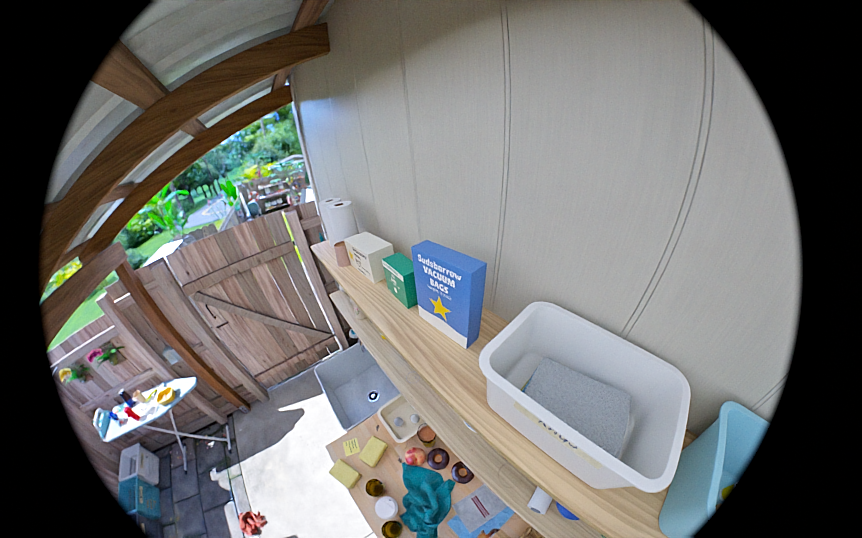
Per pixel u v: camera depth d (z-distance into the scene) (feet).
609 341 1.033
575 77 0.747
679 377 0.709
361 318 3.541
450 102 1.368
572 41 0.655
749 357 0.435
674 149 0.567
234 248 4.757
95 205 1.110
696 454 0.498
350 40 1.818
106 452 2.153
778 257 0.290
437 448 2.877
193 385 3.934
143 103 1.071
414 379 2.597
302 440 5.396
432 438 2.807
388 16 1.315
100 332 2.645
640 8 0.348
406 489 2.459
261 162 67.470
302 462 4.831
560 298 1.349
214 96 1.655
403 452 2.935
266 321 5.878
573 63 0.715
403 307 2.119
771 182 0.255
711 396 0.619
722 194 0.461
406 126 1.824
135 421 2.670
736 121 0.299
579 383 1.056
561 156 0.999
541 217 1.247
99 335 2.575
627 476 0.472
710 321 0.619
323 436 5.545
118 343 3.063
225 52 1.590
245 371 5.856
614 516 0.553
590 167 0.908
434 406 2.279
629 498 0.595
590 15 0.520
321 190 4.951
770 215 0.294
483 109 1.214
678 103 0.467
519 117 1.072
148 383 3.808
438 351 1.647
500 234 1.551
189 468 3.896
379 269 2.469
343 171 3.398
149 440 3.853
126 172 1.297
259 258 5.171
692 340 0.712
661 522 0.393
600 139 0.809
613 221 0.921
